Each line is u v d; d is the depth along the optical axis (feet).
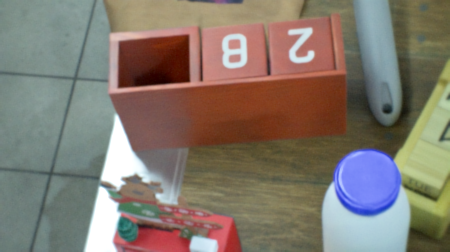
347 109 2.848
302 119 2.720
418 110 2.822
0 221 5.801
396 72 2.787
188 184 2.789
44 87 6.212
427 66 2.887
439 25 2.949
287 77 2.531
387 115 2.755
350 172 2.209
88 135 6.013
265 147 2.818
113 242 2.474
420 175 2.488
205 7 3.066
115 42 2.640
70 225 5.740
